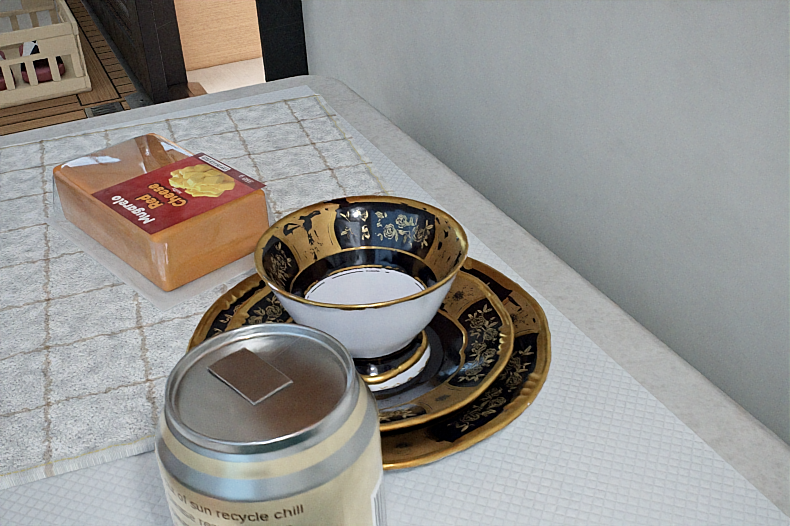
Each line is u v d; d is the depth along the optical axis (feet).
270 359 0.884
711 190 1.565
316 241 1.421
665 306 1.776
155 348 1.497
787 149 1.382
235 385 0.846
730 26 1.423
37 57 6.708
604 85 1.769
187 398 0.838
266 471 0.779
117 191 1.700
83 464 1.279
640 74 1.659
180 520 0.843
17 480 1.255
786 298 1.467
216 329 1.450
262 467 0.778
